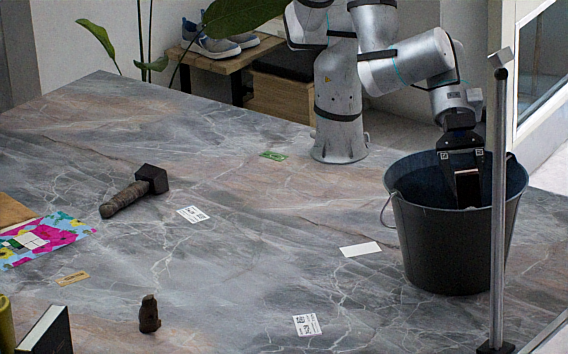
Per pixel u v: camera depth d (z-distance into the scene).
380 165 3.830
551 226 3.481
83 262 3.425
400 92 6.054
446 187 3.364
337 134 3.828
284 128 4.076
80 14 5.347
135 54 5.623
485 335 3.057
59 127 4.154
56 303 3.258
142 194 3.694
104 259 3.433
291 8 3.674
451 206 3.377
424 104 5.993
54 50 5.291
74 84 4.448
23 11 5.187
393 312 3.158
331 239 3.472
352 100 3.799
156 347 3.073
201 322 3.156
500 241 2.874
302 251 3.425
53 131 4.130
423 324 3.108
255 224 3.559
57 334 2.428
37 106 4.303
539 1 5.299
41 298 3.281
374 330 3.095
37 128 4.155
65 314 2.453
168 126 4.125
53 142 4.061
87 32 5.397
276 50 5.651
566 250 3.371
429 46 3.235
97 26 5.246
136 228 3.569
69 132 4.119
